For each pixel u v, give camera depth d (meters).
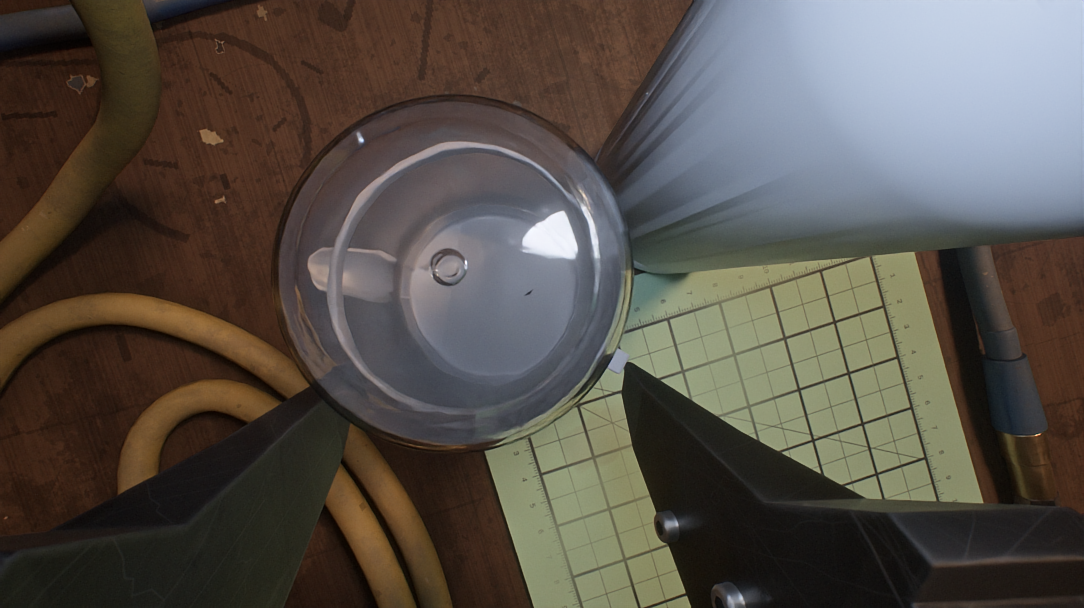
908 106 0.052
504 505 0.221
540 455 0.222
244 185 0.214
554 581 0.224
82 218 0.195
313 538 0.219
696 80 0.086
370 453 0.209
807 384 0.229
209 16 0.211
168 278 0.213
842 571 0.059
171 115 0.211
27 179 0.208
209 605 0.070
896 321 0.231
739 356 0.226
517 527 0.222
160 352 0.213
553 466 0.222
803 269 0.227
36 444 0.211
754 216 0.092
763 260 0.119
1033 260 0.237
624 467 0.224
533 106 0.221
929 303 0.235
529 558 0.223
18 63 0.207
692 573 0.094
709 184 0.097
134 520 0.065
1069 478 0.241
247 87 0.213
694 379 0.225
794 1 0.057
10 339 0.196
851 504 0.064
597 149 0.223
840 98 0.057
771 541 0.071
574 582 0.224
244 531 0.077
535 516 0.222
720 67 0.077
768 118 0.070
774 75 0.064
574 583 0.224
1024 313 0.238
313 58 0.214
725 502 0.082
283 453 0.087
